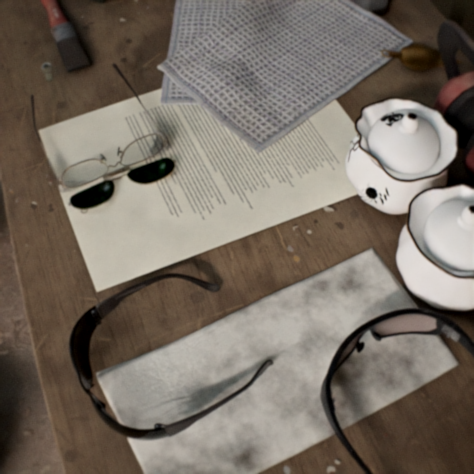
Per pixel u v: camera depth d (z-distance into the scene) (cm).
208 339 62.9
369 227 70.1
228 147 76.2
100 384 60.3
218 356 61.9
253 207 71.5
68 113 79.8
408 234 63.3
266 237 69.5
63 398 59.8
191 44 84.5
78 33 88.4
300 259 68.0
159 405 59.2
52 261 68.0
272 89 80.9
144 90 81.7
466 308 61.3
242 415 58.7
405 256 62.5
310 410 58.8
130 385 60.3
